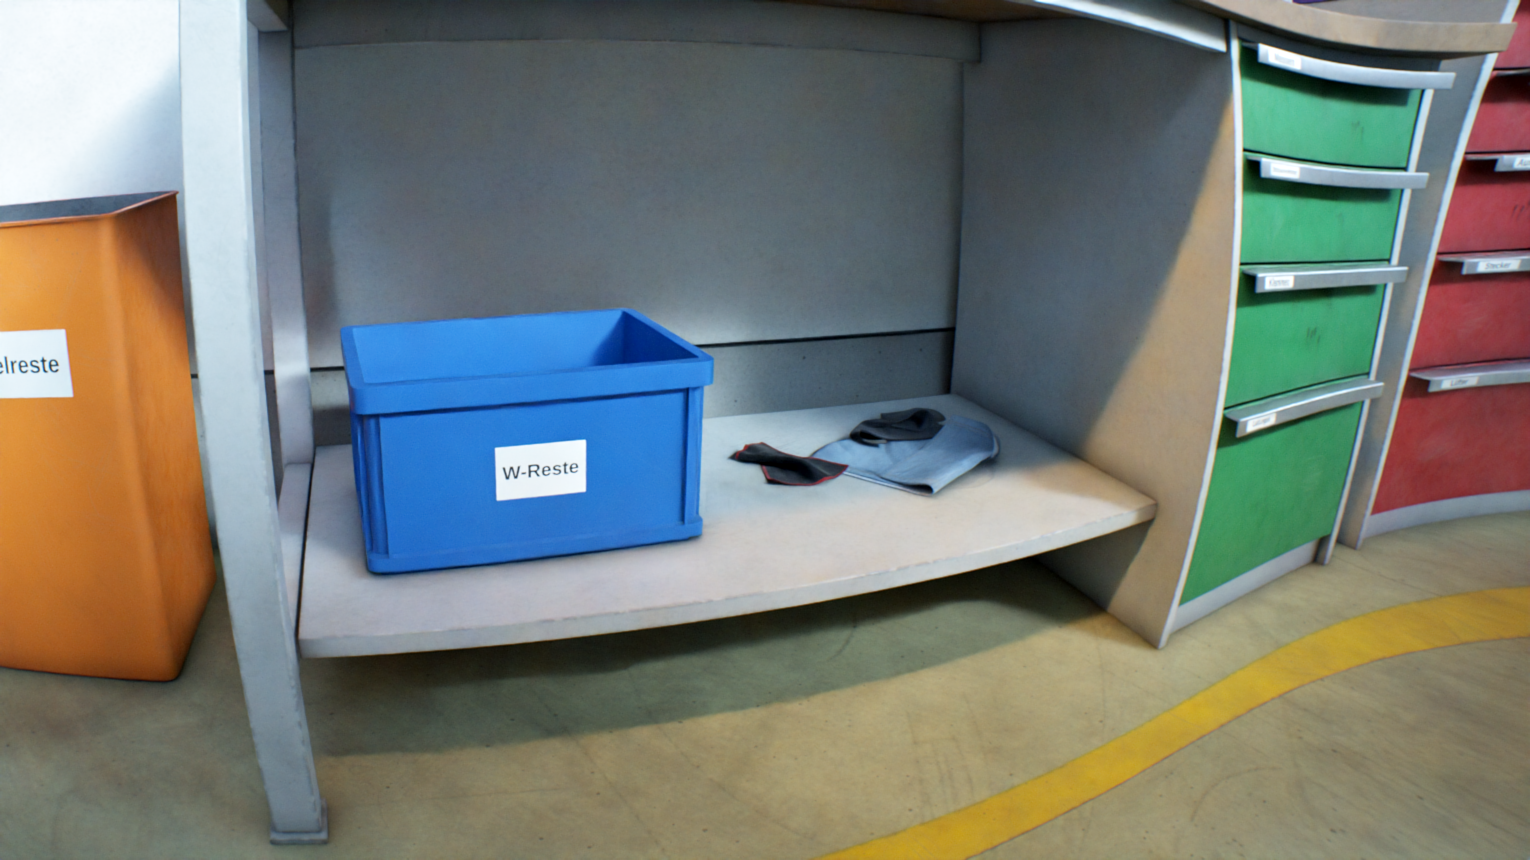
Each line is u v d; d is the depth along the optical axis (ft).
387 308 4.966
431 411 3.311
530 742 3.420
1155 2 2.737
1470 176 3.313
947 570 3.344
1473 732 2.496
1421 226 3.396
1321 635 3.078
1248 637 3.227
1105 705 3.108
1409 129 3.129
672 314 5.225
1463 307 3.515
